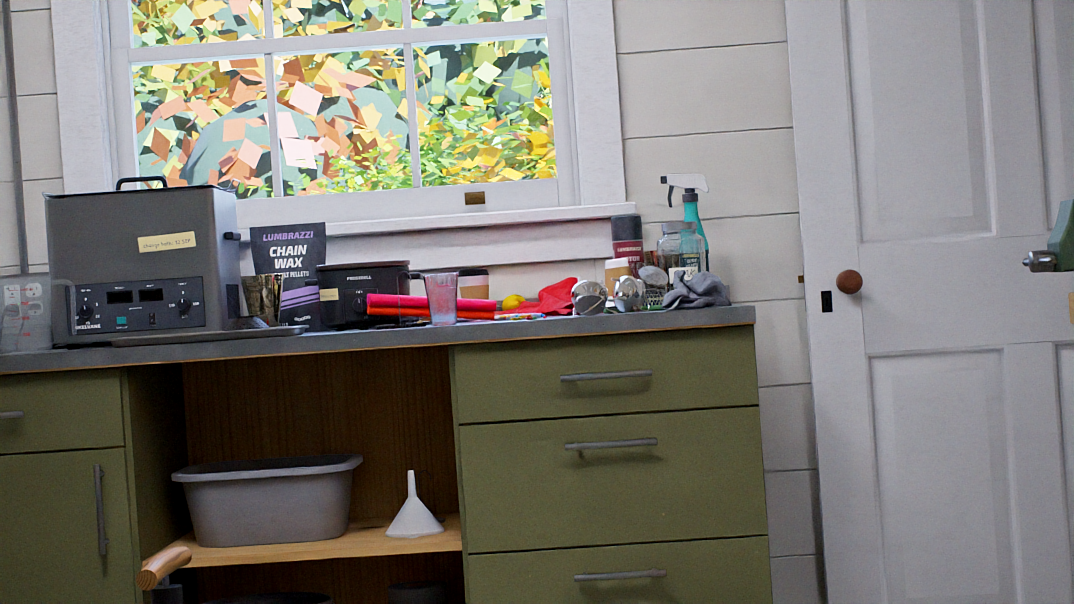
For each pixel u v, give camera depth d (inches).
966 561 164.89
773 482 171.89
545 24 174.17
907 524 165.17
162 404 163.76
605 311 156.25
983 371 164.72
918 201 164.95
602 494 150.17
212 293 157.79
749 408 149.85
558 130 174.16
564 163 174.15
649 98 172.05
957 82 164.70
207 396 172.68
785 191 171.77
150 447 158.12
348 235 172.21
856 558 165.32
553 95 174.16
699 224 166.60
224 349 149.61
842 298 165.26
